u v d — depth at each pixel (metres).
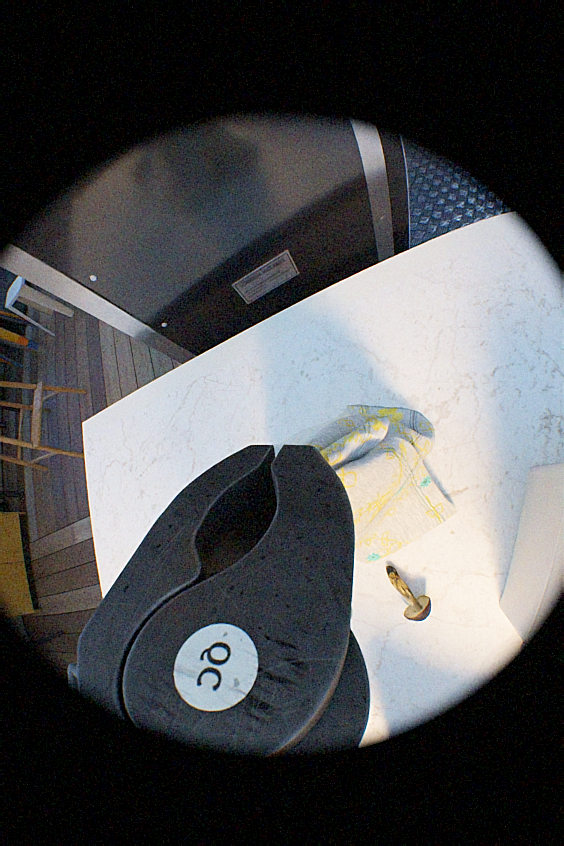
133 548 0.491
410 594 0.299
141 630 0.062
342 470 0.178
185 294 0.467
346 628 0.058
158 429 0.512
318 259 0.485
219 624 0.062
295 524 0.085
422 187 1.195
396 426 0.287
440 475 0.327
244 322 0.580
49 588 1.764
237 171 0.310
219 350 0.488
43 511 1.905
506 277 0.327
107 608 0.067
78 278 0.369
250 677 0.052
